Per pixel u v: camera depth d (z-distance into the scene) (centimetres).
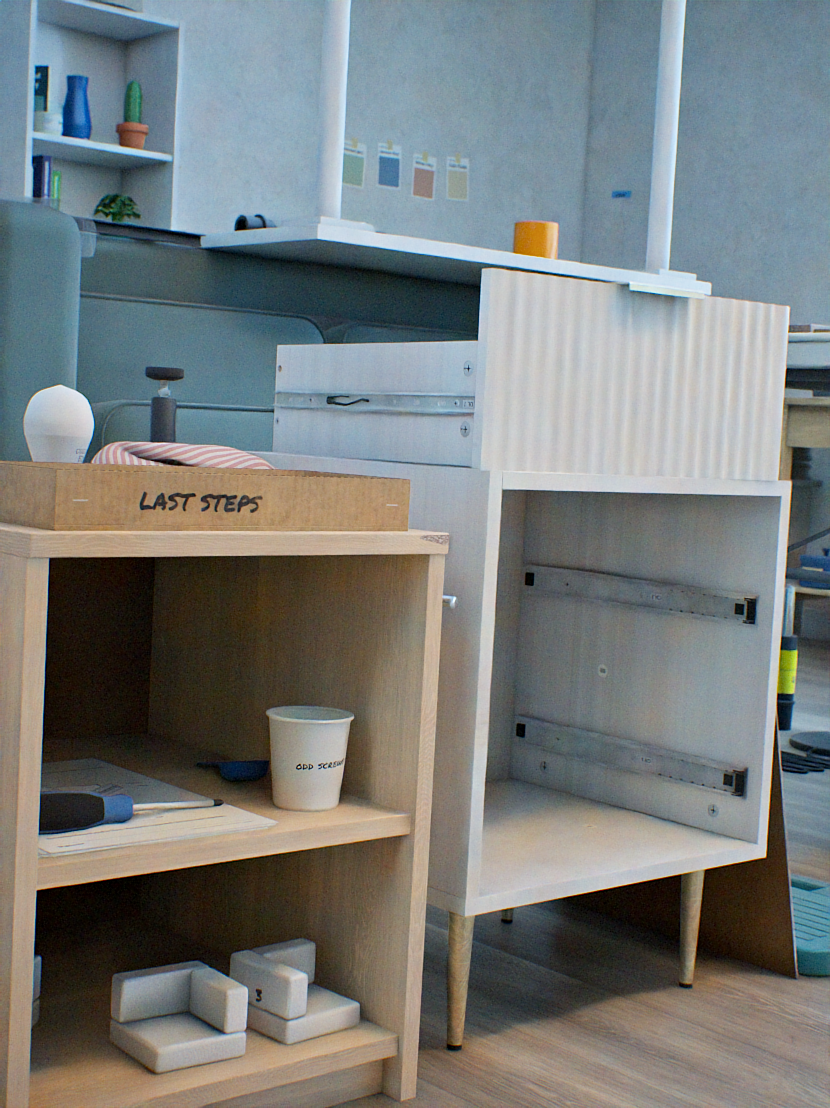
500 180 587.6
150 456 154.1
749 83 558.7
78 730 175.4
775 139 551.1
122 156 463.8
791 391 547.0
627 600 196.4
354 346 172.7
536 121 596.3
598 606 200.3
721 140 567.6
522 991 182.0
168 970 145.9
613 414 164.5
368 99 547.1
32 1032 146.4
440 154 568.9
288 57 525.4
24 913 124.2
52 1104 131.4
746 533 184.0
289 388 182.3
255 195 521.9
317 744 146.5
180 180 504.1
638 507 195.6
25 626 122.2
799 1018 178.1
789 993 186.2
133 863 130.7
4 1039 124.8
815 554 540.5
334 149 258.7
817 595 510.7
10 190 445.2
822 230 537.7
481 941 199.2
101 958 167.2
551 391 159.5
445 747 157.3
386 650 151.4
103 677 176.8
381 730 152.0
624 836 183.6
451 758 156.7
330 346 176.1
